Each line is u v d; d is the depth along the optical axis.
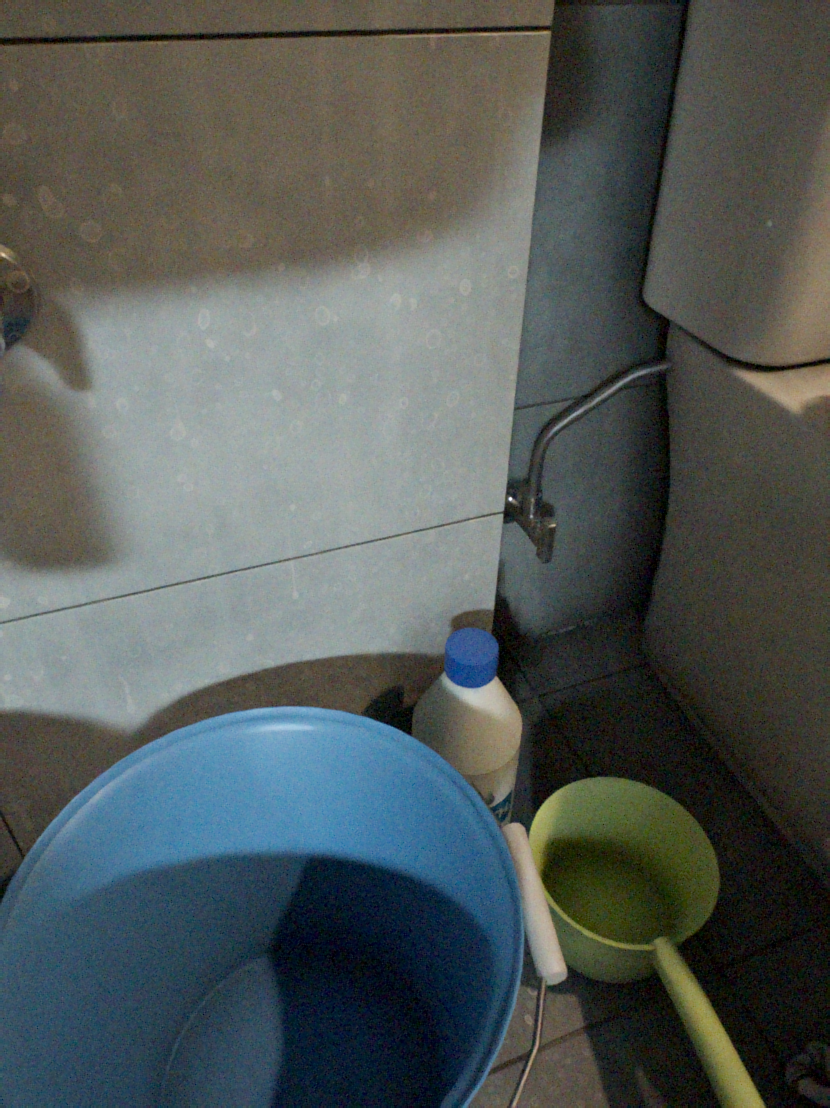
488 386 0.524
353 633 0.611
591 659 0.896
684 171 0.572
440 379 0.508
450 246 0.458
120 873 0.501
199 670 0.576
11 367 0.410
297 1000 0.610
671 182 0.587
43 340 0.408
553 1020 0.604
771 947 0.650
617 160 0.618
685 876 0.647
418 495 0.556
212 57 0.364
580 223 0.637
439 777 0.491
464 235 0.458
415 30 0.389
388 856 0.558
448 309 0.481
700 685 0.805
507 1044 0.591
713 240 0.561
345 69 0.386
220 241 0.411
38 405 0.426
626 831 0.688
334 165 0.410
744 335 0.559
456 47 0.399
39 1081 0.389
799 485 0.543
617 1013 0.609
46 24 0.336
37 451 0.440
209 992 0.611
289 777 0.543
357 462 0.521
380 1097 0.560
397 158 0.419
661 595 0.847
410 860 0.543
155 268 0.407
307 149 0.401
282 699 0.625
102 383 0.431
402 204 0.434
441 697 0.602
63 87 0.350
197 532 0.508
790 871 0.700
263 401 0.472
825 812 0.673
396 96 0.402
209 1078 0.569
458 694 0.592
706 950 0.647
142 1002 0.540
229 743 0.518
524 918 0.446
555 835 0.676
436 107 0.412
